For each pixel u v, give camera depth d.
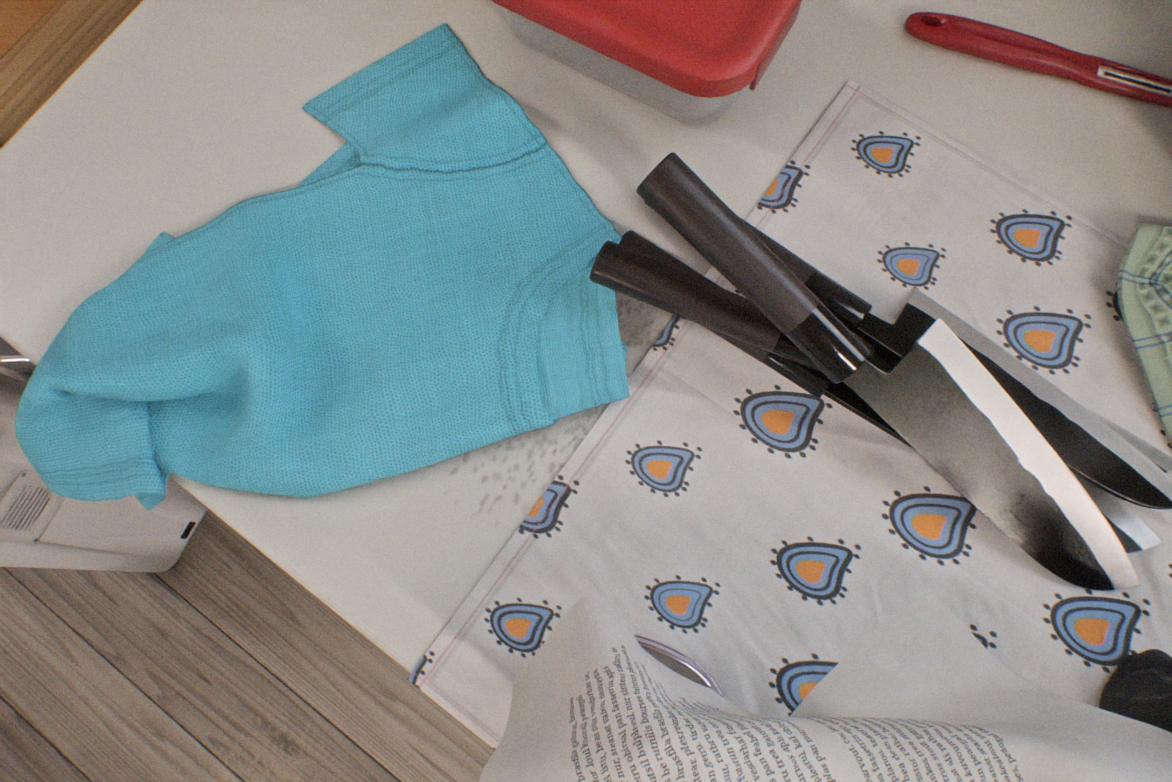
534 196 0.456
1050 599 0.396
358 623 0.407
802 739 0.282
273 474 0.407
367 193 0.458
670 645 0.398
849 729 0.291
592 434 0.424
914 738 0.289
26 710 1.277
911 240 0.444
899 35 0.476
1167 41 0.469
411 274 0.441
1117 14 0.474
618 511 0.414
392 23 0.491
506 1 0.425
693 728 0.279
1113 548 0.391
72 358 0.410
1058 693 0.386
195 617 1.303
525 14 0.426
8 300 0.457
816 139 0.460
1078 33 0.472
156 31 0.496
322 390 0.428
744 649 0.396
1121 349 0.425
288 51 0.489
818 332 0.376
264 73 0.486
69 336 0.422
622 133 0.467
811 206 0.451
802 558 0.405
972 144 0.458
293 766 1.243
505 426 0.415
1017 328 0.430
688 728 0.279
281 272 0.436
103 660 1.292
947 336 0.380
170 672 1.283
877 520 0.408
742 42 0.401
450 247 0.444
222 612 1.303
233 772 1.245
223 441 0.413
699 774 0.270
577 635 0.336
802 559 0.405
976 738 0.292
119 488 0.425
